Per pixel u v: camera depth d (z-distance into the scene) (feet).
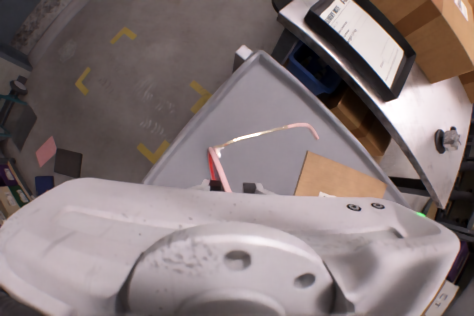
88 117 3.481
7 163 2.840
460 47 0.762
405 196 4.526
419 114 1.205
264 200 0.310
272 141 1.144
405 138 1.176
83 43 3.406
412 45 1.113
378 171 1.179
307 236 0.228
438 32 0.836
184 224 0.218
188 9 3.758
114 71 3.554
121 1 3.515
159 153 3.707
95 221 0.196
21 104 3.123
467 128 1.348
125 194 0.268
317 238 0.224
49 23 3.076
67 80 3.371
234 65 1.194
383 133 1.995
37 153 3.234
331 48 1.095
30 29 2.614
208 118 1.096
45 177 3.222
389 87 1.122
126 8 3.545
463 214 3.982
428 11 0.775
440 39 0.863
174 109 3.746
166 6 3.686
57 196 0.212
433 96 1.243
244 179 1.122
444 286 2.629
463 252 2.758
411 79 1.199
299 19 1.068
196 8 3.783
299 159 1.165
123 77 3.588
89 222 0.191
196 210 0.254
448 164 1.271
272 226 0.233
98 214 0.209
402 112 1.174
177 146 1.015
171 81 3.733
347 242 0.215
